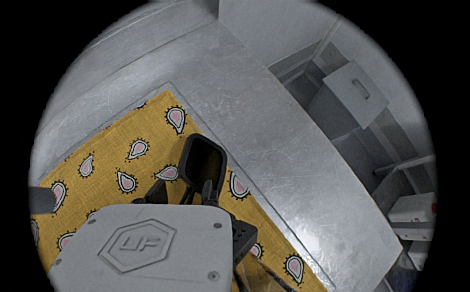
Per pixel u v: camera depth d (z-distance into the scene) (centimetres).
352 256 33.1
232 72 34.9
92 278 7.0
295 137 34.8
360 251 33.5
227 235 10.4
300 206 32.9
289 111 35.4
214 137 24.7
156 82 32.5
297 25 72.3
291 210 32.6
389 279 95.9
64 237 20.1
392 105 96.9
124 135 22.9
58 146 28.3
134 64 32.4
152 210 11.9
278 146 34.0
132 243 9.2
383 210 101.2
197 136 20.7
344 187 34.8
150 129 23.5
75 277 7.0
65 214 20.5
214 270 8.2
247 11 49.0
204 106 33.1
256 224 23.7
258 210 24.0
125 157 22.6
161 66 33.1
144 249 8.9
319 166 34.6
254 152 33.2
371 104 83.9
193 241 9.6
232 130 33.2
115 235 9.6
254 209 23.9
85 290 6.5
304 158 34.4
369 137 125.6
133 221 10.8
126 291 6.7
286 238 24.0
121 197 21.8
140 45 30.5
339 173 35.1
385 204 102.0
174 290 7.0
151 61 33.0
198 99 33.1
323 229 33.0
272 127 34.4
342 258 32.7
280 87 36.0
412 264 100.0
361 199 35.0
